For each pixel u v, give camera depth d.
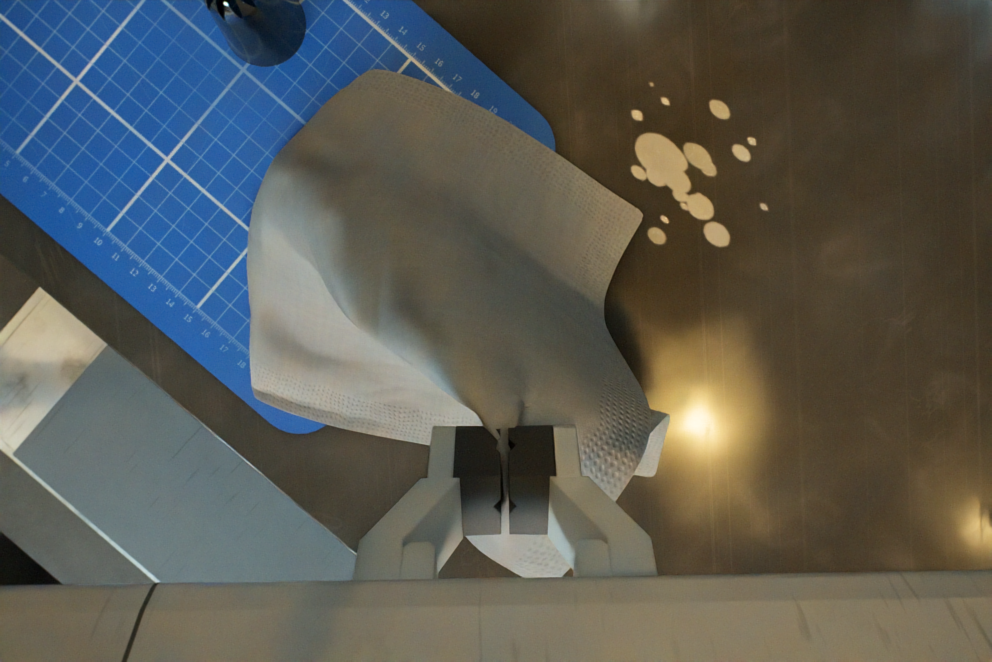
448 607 0.127
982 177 0.347
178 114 0.346
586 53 0.345
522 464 0.165
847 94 0.345
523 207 0.334
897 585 0.131
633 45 0.345
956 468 0.355
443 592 0.129
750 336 0.352
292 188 0.292
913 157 0.346
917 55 0.344
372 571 0.141
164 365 0.356
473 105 0.343
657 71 0.346
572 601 0.128
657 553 0.359
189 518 1.044
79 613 0.125
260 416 0.357
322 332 0.347
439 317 0.204
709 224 0.349
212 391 0.356
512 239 0.312
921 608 0.127
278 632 0.123
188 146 0.347
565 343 0.221
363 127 0.322
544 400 0.187
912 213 0.348
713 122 0.347
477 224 0.296
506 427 0.174
